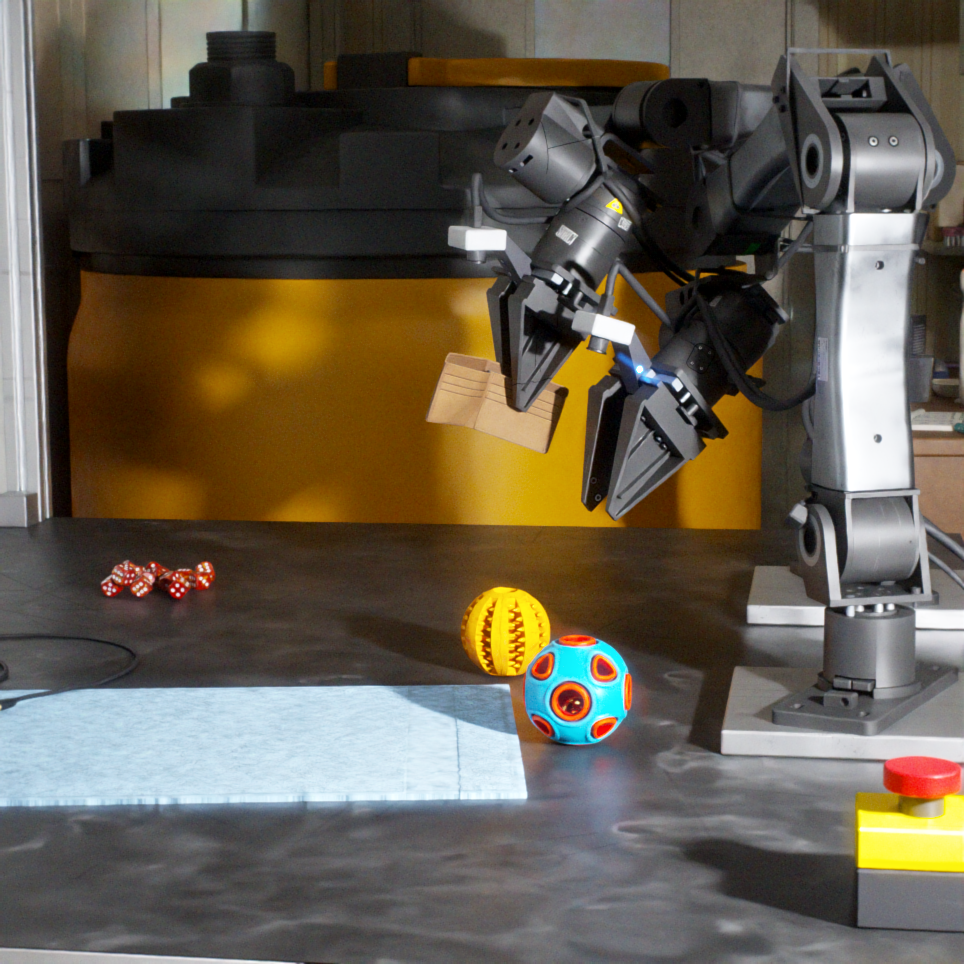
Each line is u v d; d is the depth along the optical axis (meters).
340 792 1.368
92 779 1.402
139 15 3.505
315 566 2.189
